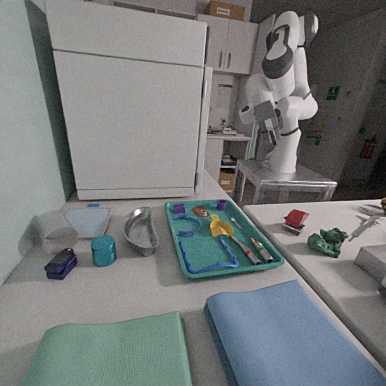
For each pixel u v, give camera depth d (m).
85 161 0.643
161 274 0.435
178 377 0.261
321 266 0.491
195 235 0.566
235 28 2.262
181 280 0.424
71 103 0.573
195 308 0.368
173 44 0.569
